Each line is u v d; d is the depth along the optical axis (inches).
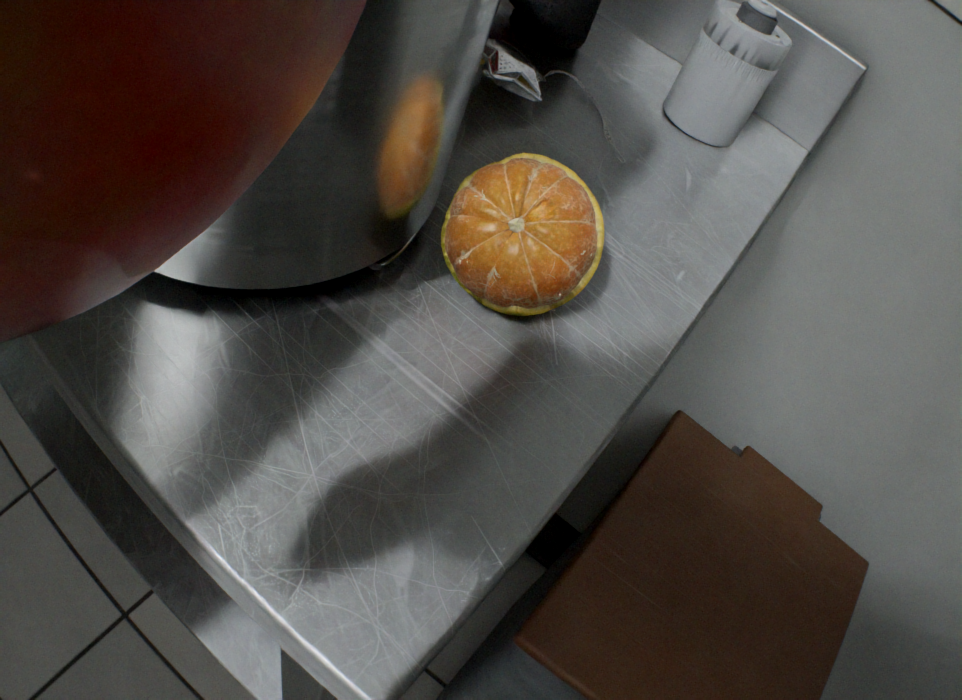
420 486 10.13
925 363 23.58
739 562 24.61
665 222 16.10
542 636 20.93
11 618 33.40
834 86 19.70
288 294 11.64
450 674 40.87
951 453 24.54
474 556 9.66
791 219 24.43
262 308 11.31
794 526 26.38
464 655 41.94
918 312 22.79
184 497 8.91
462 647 42.25
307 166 9.15
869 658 33.78
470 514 10.07
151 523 32.41
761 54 16.70
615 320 13.49
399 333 11.80
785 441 30.16
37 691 31.29
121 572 38.38
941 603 28.44
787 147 21.19
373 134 9.31
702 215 16.80
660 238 15.63
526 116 17.33
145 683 34.52
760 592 23.99
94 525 39.58
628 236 15.31
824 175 22.62
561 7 18.52
